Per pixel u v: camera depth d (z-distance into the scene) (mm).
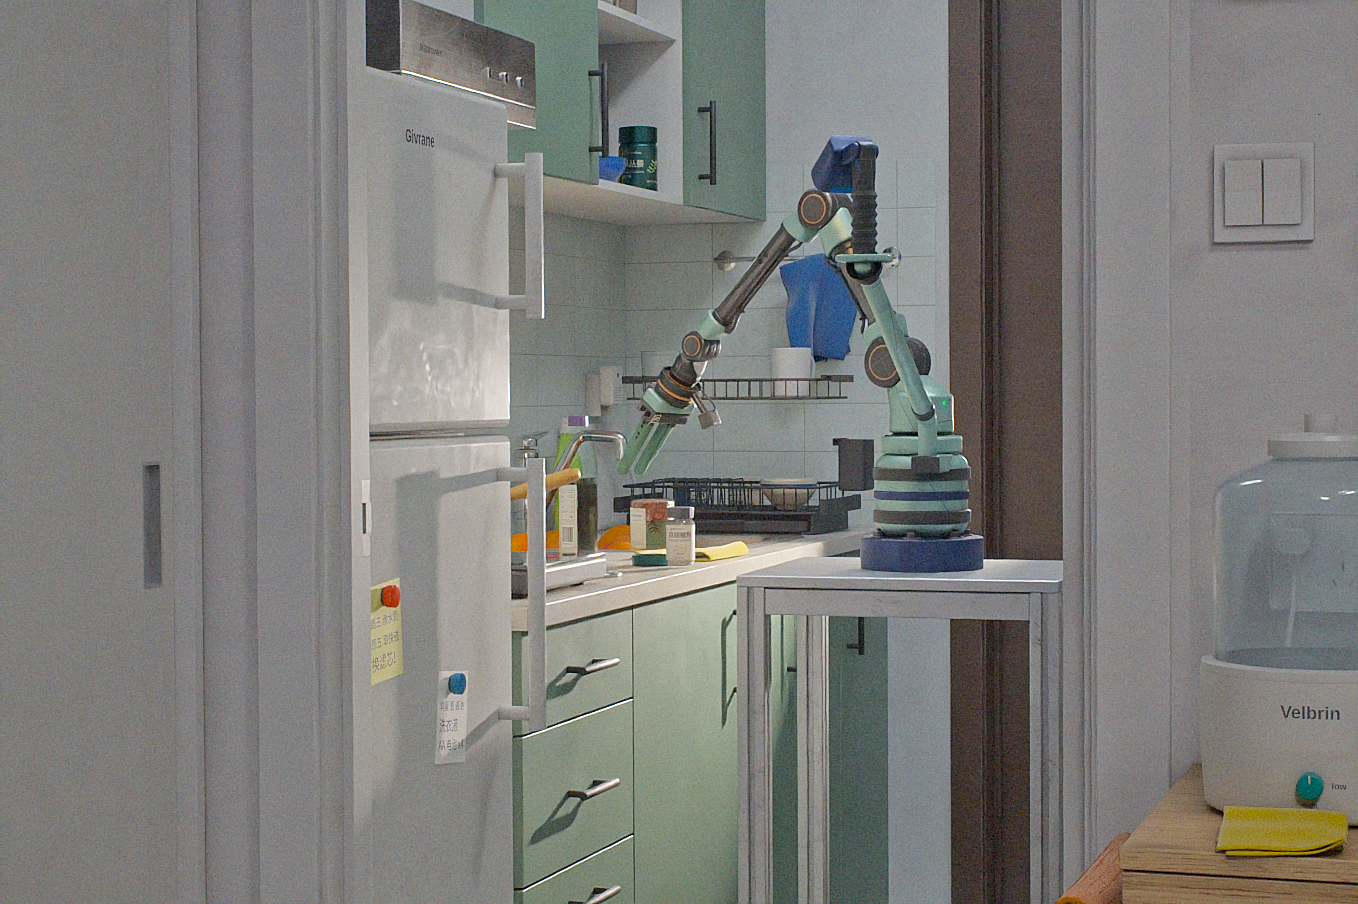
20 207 2208
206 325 2477
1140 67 2148
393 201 2772
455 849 2936
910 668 5016
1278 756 1825
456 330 2936
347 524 2468
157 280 2430
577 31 4061
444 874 2907
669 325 5167
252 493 2465
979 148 4929
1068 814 2303
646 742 3623
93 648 2322
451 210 2921
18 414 2205
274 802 2450
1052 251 4997
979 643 4954
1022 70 5009
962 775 4972
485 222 3017
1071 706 2299
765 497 5106
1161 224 2145
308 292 2424
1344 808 1813
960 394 4954
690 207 4672
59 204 2267
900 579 3314
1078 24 2282
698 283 5143
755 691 3378
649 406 3748
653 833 3653
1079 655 2296
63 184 2273
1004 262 5031
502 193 3067
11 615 2196
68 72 2280
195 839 2460
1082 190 2284
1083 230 2215
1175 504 2160
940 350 4979
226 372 2471
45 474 2246
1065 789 2303
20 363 2208
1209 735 1882
